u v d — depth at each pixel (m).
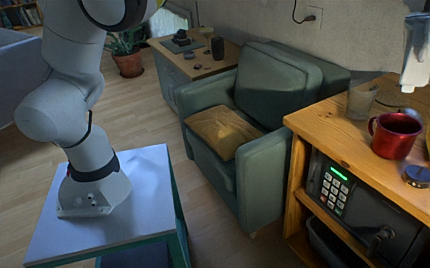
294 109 1.081
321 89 1.055
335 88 1.056
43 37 0.538
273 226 1.368
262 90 1.199
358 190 0.775
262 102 1.217
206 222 1.418
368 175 0.618
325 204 0.916
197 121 1.268
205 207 1.494
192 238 1.353
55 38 0.518
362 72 1.091
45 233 0.769
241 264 1.231
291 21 1.327
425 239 0.643
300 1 1.238
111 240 0.733
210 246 1.312
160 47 1.892
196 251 1.298
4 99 1.718
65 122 0.603
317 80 1.022
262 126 1.287
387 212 0.714
